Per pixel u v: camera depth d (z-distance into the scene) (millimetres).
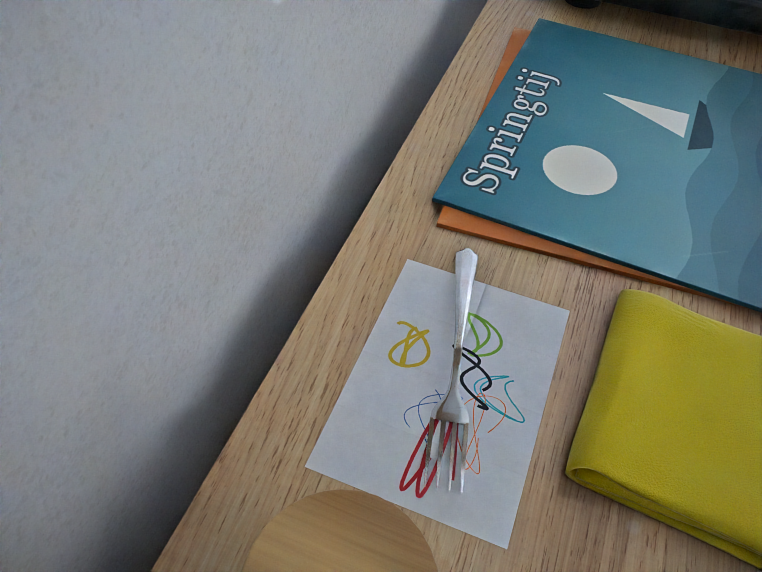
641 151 548
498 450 383
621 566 344
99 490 358
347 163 589
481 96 607
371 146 644
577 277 470
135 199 305
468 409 400
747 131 570
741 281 460
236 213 410
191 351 411
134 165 297
